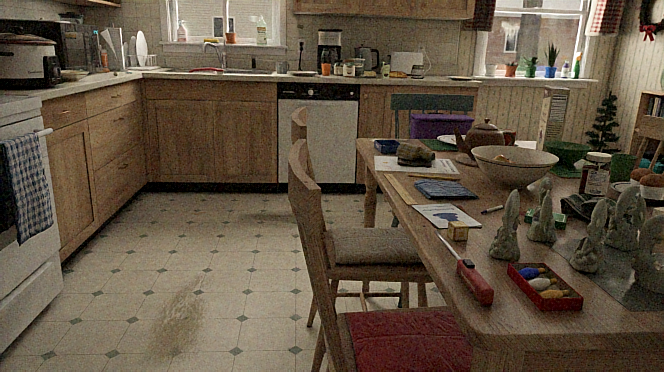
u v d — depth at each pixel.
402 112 3.601
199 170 3.611
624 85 4.069
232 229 3.015
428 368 1.027
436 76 4.024
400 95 2.361
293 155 0.996
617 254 0.980
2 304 1.674
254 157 3.617
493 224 1.126
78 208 2.468
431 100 2.405
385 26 3.985
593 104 4.327
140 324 1.985
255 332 1.958
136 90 3.324
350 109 3.561
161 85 3.405
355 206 3.521
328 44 3.643
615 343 0.708
